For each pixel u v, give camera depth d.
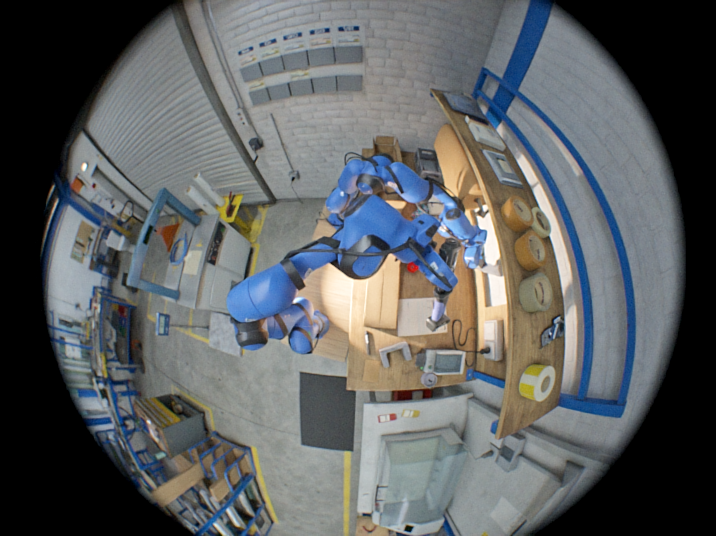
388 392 1.551
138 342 1.410
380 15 0.377
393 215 0.348
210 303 1.233
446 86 0.831
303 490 0.975
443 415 0.790
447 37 0.453
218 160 1.404
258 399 1.460
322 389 1.550
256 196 2.091
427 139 1.350
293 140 1.401
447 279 0.344
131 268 0.563
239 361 1.596
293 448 1.260
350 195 0.971
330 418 1.436
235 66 0.575
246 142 1.327
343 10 0.340
